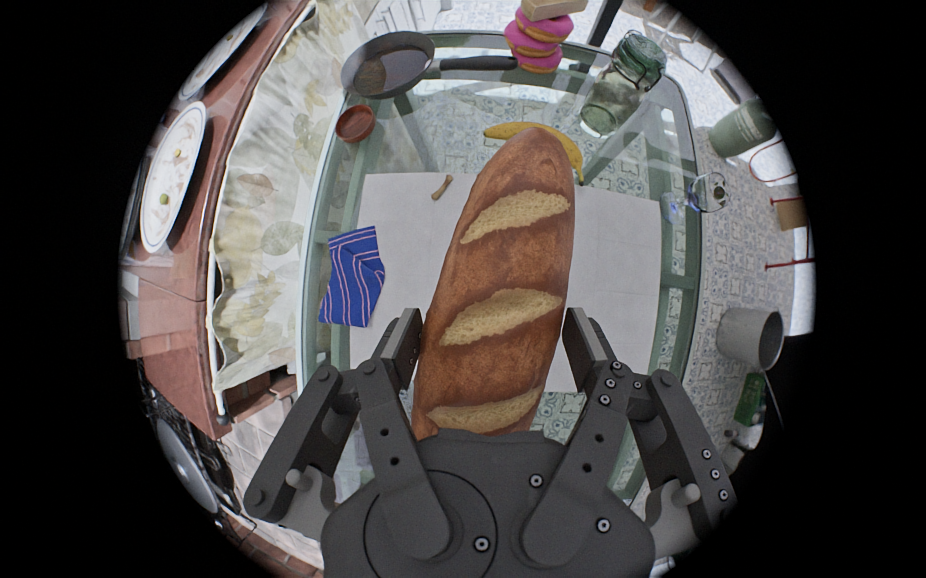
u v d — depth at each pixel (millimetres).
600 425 50
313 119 326
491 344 96
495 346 96
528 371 100
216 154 189
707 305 1036
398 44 339
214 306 207
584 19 1032
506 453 53
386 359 86
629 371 69
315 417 61
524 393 100
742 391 1002
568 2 193
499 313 100
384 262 360
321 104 329
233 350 238
